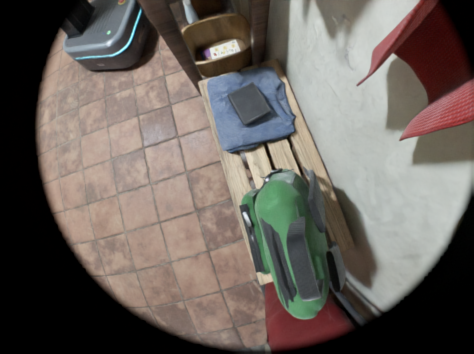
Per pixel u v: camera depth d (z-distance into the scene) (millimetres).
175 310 804
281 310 491
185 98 1099
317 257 274
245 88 581
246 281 854
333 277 248
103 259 856
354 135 391
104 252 867
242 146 570
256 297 833
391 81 254
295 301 242
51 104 1087
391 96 262
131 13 986
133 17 1008
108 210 926
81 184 958
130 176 977
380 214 375
